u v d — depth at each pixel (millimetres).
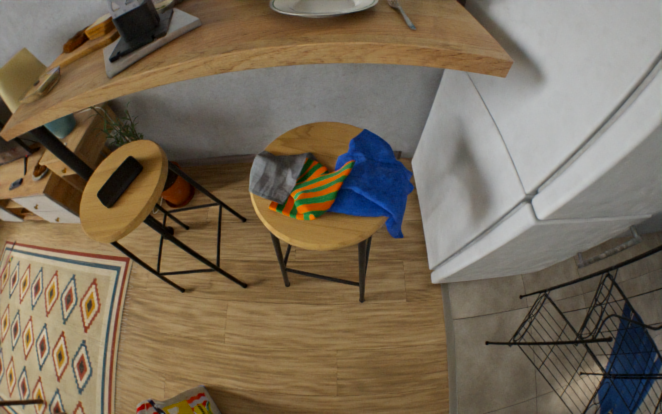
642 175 238
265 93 960
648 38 121
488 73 329
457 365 870
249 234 1169
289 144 569
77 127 770
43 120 341
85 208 510
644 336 746
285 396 842
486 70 325
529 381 793
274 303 1021
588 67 235
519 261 720
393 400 824
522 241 516
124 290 1026
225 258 1115
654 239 1026
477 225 644
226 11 404
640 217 410
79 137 733
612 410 610
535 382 785
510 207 494
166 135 1134
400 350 918
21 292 962
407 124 1123
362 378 873
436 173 948
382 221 479
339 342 943
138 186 533
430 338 933
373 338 946
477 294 1004
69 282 1027
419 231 1154
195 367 884
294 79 904
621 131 202
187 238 1163
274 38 320
